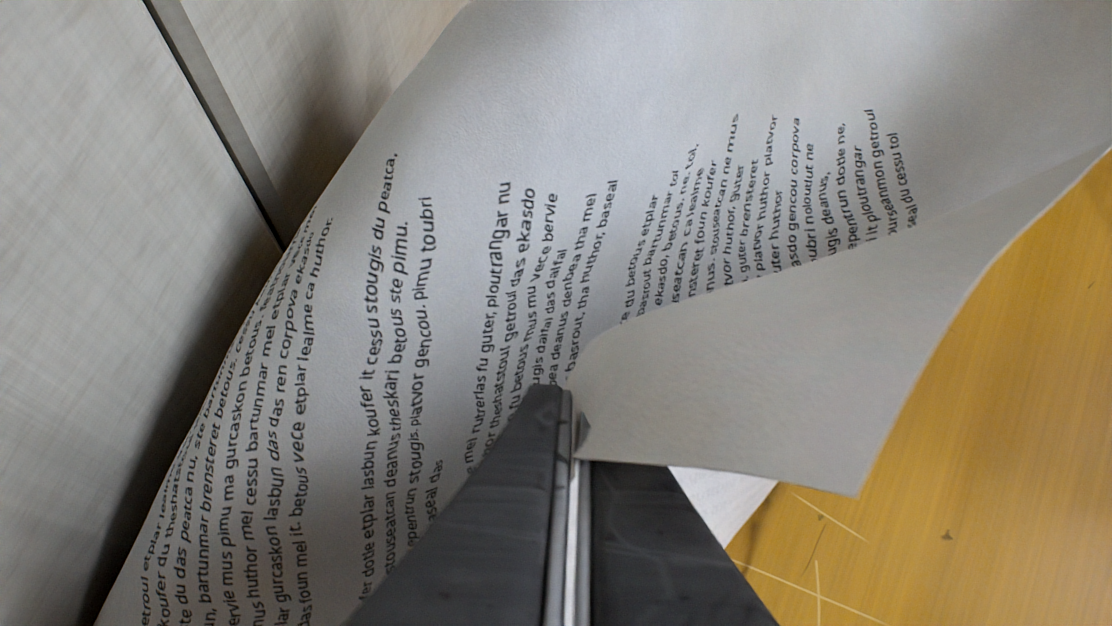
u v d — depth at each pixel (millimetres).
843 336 83
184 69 174
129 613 192
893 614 224
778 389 80
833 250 227
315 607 192
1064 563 229
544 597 75
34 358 161
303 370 180
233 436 184
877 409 74
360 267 176
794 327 88
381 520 192
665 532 80
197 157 183
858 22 226
